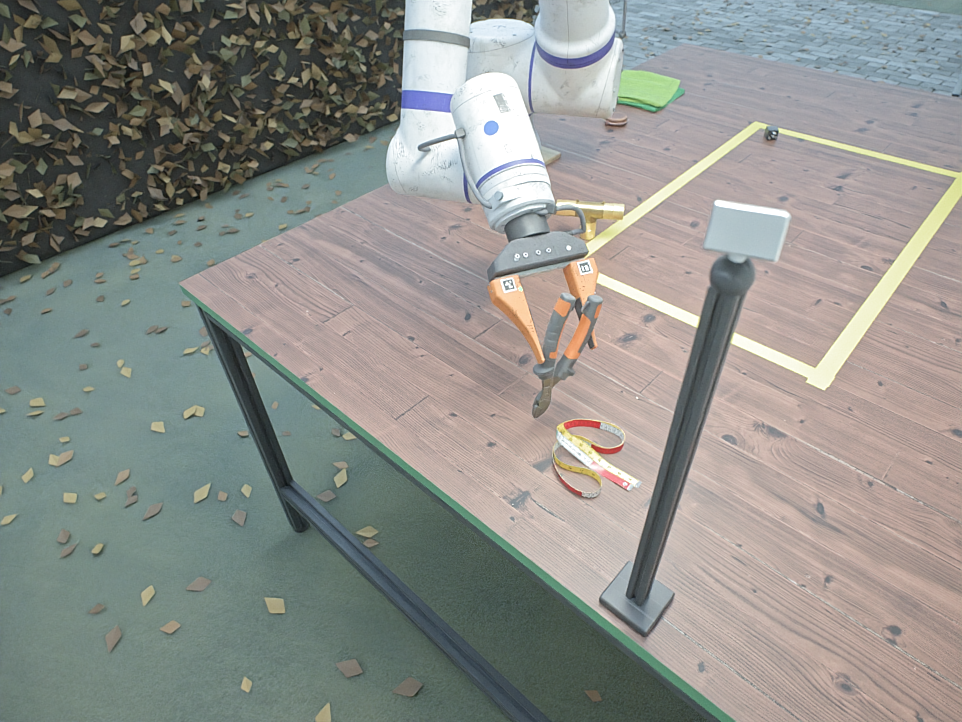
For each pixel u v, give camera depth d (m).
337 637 1.495
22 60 2.392
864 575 0.697
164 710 1.385
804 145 1.531
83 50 2.518
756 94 1.792
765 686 0.614
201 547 1.687
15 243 2.602
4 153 2.484
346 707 1.379
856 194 1.342
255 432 1.416
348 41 3.248
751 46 4.796
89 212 2.809
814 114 1.672
